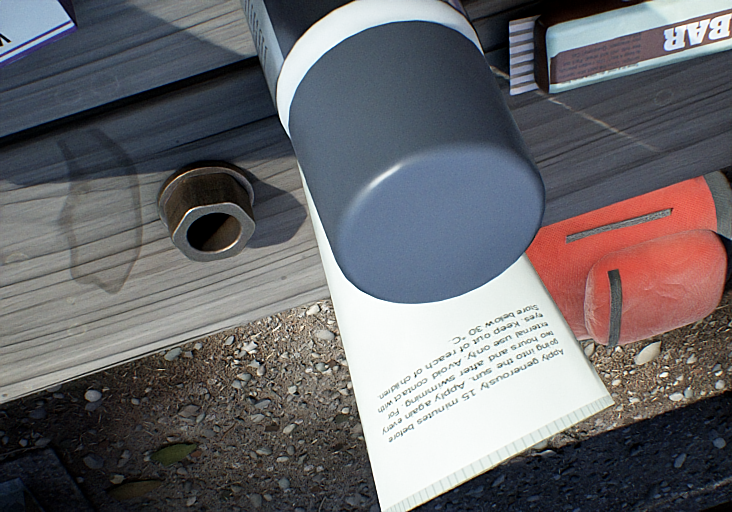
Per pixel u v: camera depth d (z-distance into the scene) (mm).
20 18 382
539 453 2150
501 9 449
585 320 1694
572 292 1652
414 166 266
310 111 291
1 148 440
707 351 2069
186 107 444
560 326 346
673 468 2309
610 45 453
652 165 527
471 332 352
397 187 268
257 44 326
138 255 489
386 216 274
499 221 284
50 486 1861
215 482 1978
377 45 288
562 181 520
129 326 515
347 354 372
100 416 1793
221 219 480
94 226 473
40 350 512
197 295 513
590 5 444
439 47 289
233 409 1860
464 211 279
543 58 452
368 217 273
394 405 354
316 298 532
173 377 1776
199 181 460
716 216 1636
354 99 281
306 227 501
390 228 277
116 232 477
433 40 290
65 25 388
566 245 1611
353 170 272
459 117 272
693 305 1674
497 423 339
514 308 352
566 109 492
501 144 271
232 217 475
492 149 269
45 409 1756
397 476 345
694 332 2021
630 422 2163
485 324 351
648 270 1612
